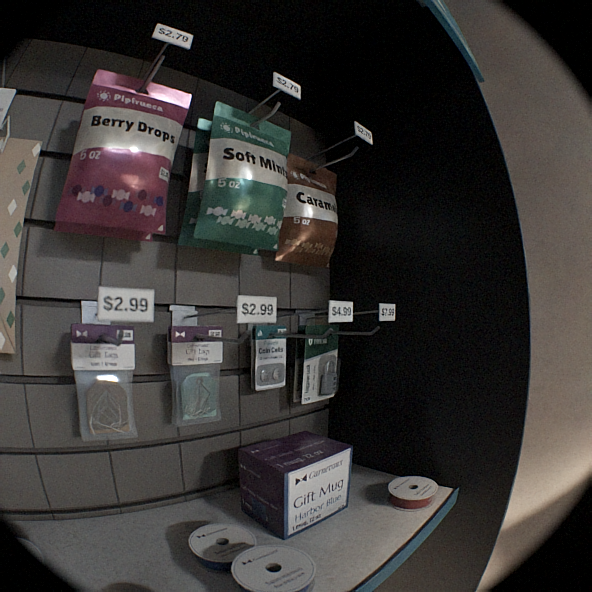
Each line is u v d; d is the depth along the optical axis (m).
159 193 0.326
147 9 0.401
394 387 0.533
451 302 0.466
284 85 0.365
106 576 0.200
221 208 0.375
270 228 0.426
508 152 0.719
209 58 0.500
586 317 0.545
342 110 0.652
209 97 0.492
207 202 0.378
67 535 0.249
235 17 0.544
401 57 0.524
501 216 0.401
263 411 0.532
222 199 0.372
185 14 0.458
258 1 0.495
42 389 0.305
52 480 0.288
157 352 0.419
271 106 0.599
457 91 0.440
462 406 0.432
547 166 0.625
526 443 0.631
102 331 0.315
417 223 0.518
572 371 0.562
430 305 0.494
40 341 0.311
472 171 0.436
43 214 0.319
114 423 0.308
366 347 0.586
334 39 0.622
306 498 0.355
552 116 0.582
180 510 0.384
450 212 0.470
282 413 0.559
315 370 0.545
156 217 0.341
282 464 0.361
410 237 0.528
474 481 0.388
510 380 0.376
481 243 0.429
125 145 0.278
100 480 0.335
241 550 0.277
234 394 0.497
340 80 0.657
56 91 0.311
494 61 0.695
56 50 0.296
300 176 0.542
